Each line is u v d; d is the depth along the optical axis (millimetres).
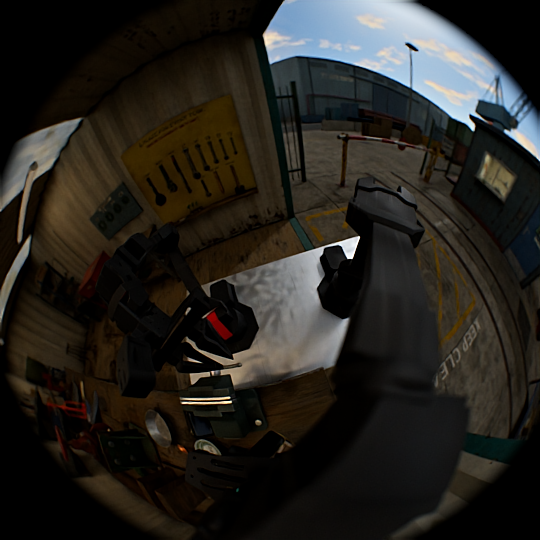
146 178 904
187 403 201
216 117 765
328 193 2296
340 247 606
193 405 200
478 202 1362
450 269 1224
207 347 163
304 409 273
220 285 587
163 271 1519
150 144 675
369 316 54
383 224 124
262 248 1794
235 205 1627
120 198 866
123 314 98
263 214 1860
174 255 397
